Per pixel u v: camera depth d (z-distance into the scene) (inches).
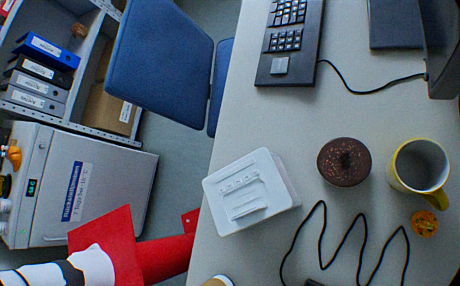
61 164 39.32
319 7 19.69
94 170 45.25
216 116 36.76
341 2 19.84
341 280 14.95
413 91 15.58
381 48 16.97
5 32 36.05
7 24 36.04
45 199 37.02
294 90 20.04
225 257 19.31
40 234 36.23
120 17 58.42
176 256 32.80
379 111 16.45
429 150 12.49
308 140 18.46
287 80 19.67
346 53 18.62
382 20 17.22
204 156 57.82
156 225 59.69
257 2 24.42
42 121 48.00
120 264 23.65
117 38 24.61
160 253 30.61
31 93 42.70
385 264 13.95
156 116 69.48
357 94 17.49
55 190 38.55
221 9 67.77
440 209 11.38
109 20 60.12
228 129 22.24
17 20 46.34
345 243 15.47
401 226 13.96
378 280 13.88
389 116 16.04
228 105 22.92
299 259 16.62
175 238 36.11
